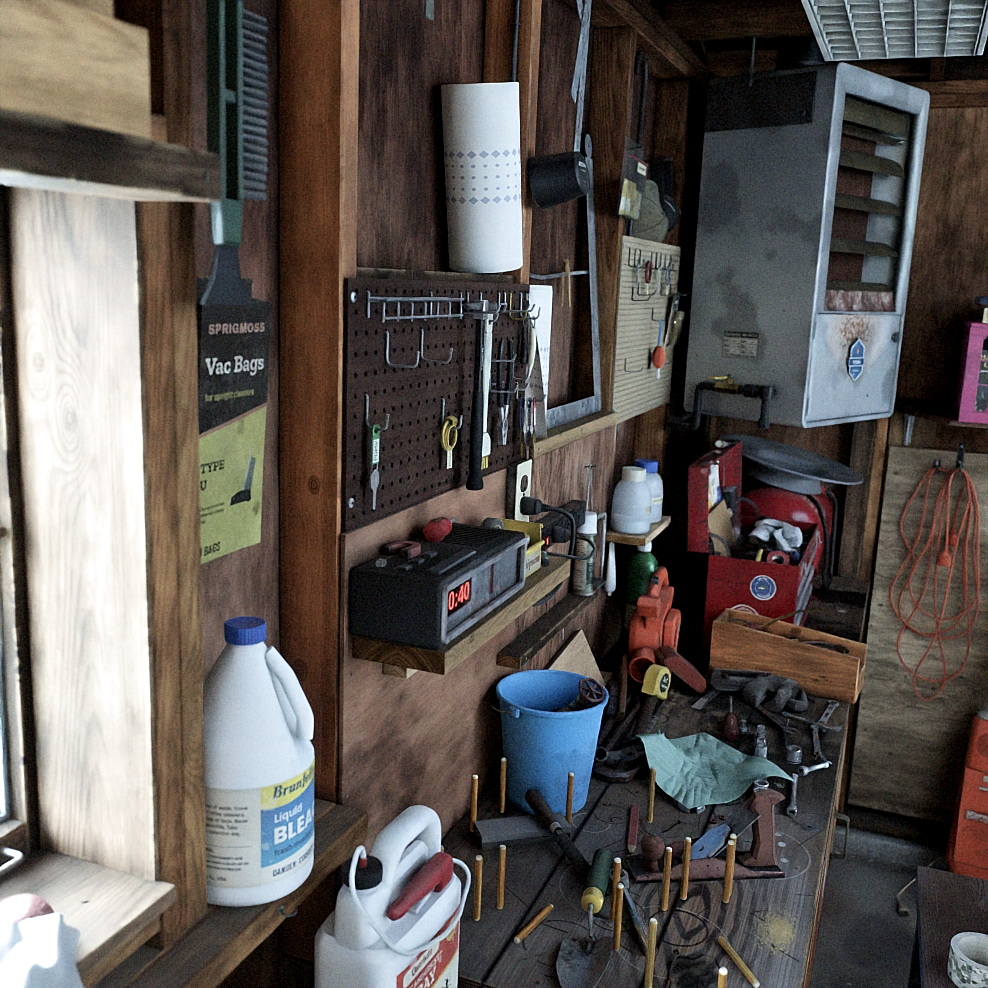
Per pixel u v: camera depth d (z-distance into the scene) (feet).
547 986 4.404
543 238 6.904
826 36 6.784
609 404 7.819
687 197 10.858
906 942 9.832
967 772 10.244
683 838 5.630
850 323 8.986
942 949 5.461
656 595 7.725
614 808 5.925
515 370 5.809
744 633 7.871
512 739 5.755
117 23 2.379
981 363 9.216
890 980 9.278
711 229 9.082
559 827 5.465
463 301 5.039
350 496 4.208
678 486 11.745
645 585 8.473
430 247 5.339
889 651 10.951
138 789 3.294
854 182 9.253
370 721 4.581
